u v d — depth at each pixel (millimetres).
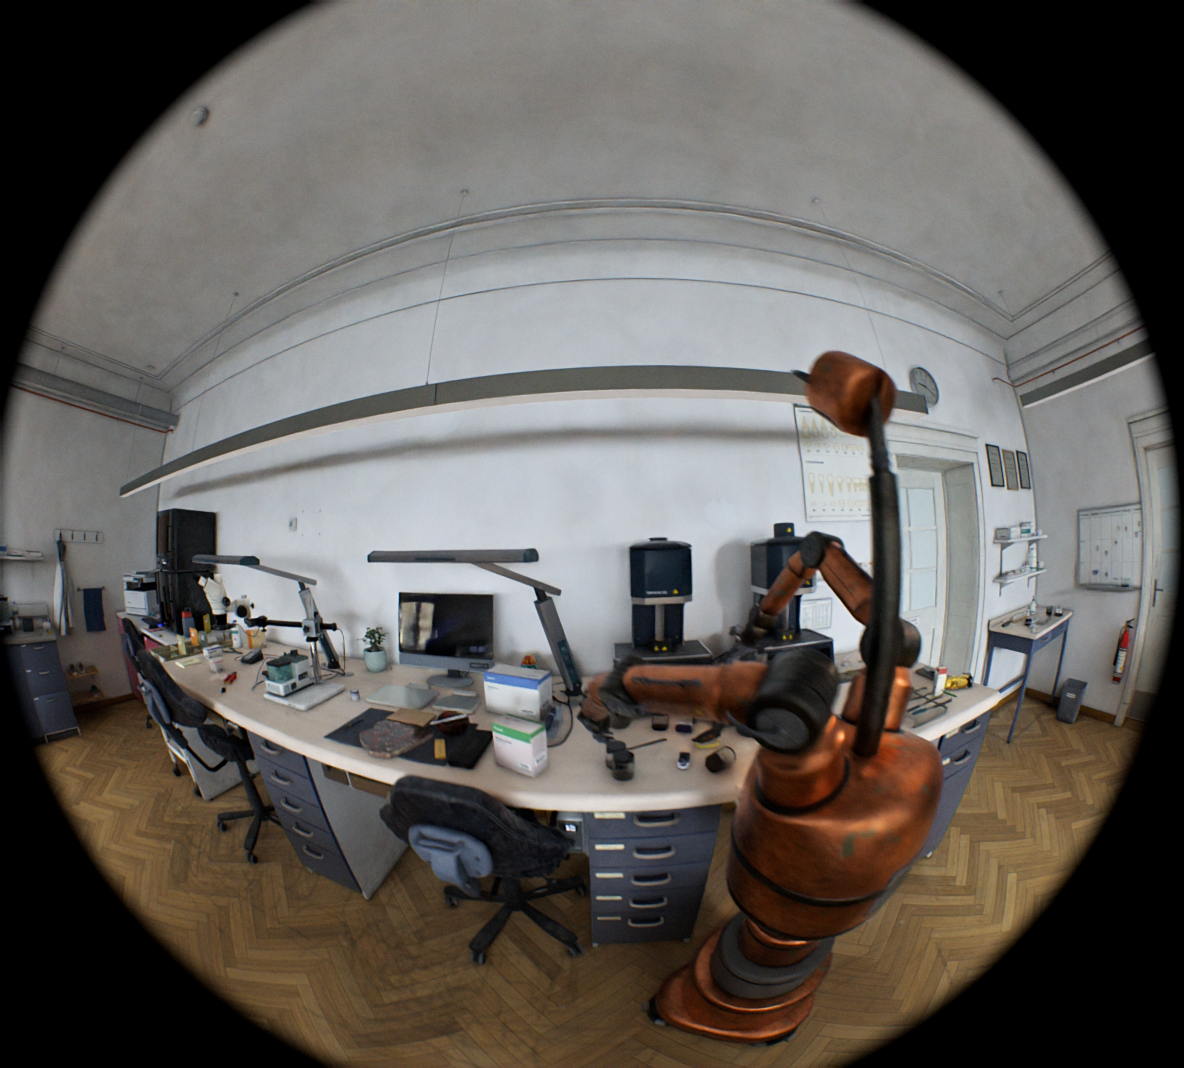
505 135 927
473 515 1866
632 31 376
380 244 1468
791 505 1764
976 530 1659
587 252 1796
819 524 1748
